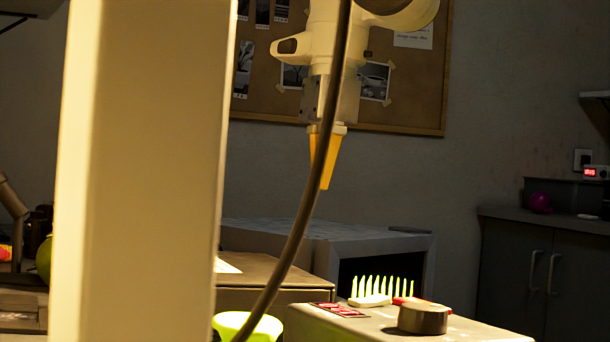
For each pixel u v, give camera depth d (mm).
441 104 2972
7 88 1873
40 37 1895
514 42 3088
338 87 374
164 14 219
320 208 2830
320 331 721
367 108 2868
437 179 2989
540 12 3127
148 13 218
